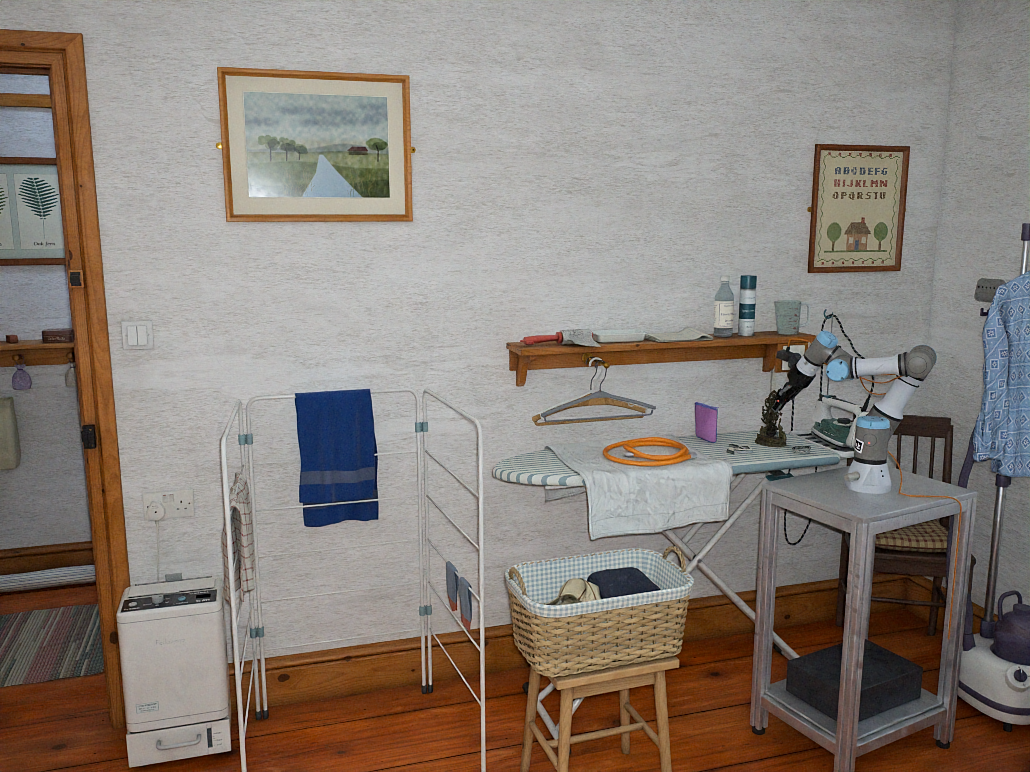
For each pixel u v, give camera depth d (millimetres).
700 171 3048
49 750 2675
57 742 2715
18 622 3513
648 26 2903
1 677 3091
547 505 3101
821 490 2549
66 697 2971
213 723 2599
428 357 2882
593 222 2967
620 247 3011
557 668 2227
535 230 2912
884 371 2513
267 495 2807
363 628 2981
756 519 3369
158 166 2548
